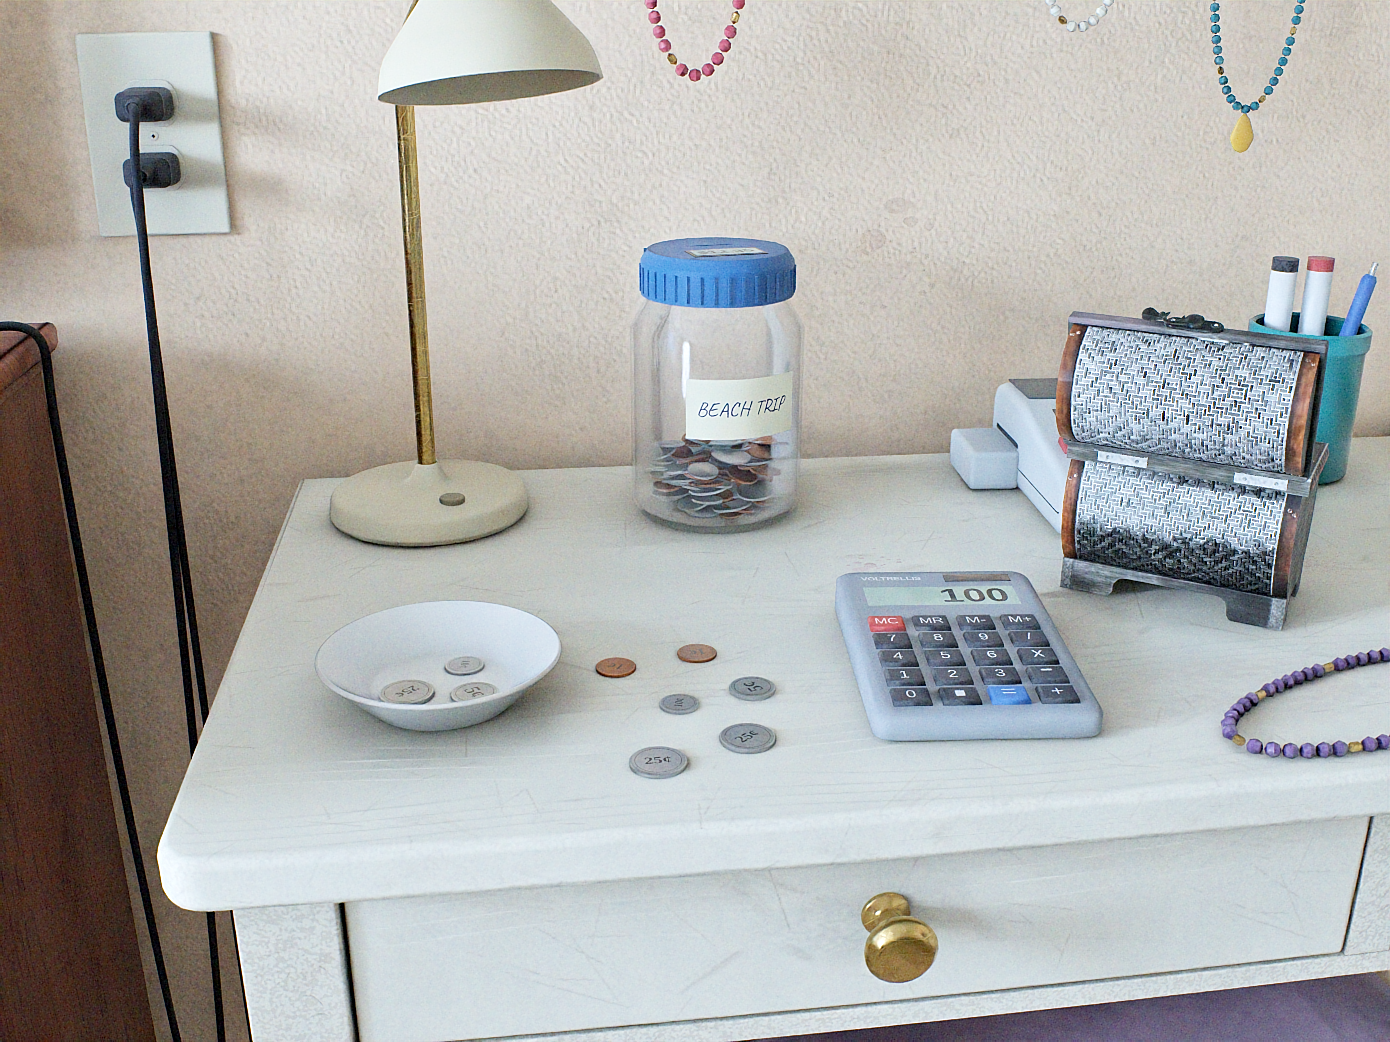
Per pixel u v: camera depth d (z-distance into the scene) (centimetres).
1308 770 57.3
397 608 66.4
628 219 91.5
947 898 60.9
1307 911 64.2
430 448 83.7
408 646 65.5
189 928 105.3
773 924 60.0
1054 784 56.4
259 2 83.7
